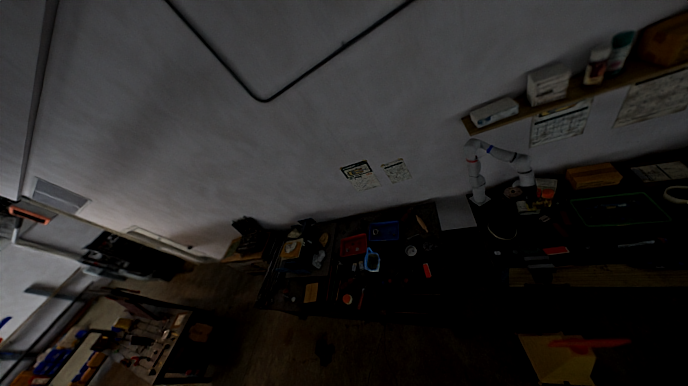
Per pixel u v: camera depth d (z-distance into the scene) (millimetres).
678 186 1196
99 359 4929
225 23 1174
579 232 1352
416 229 2008
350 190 2246
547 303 1807
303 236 2556
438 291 1568
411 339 2164
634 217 1258
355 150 1786
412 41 1118
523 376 1624
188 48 1311
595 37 1003
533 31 1017
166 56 1371
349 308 1858
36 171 2926
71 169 2741
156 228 4139
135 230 4752
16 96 1748
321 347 2610
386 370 2110
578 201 1436
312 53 1233
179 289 5705
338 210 2610
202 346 3496
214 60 1347
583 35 1003
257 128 1746
